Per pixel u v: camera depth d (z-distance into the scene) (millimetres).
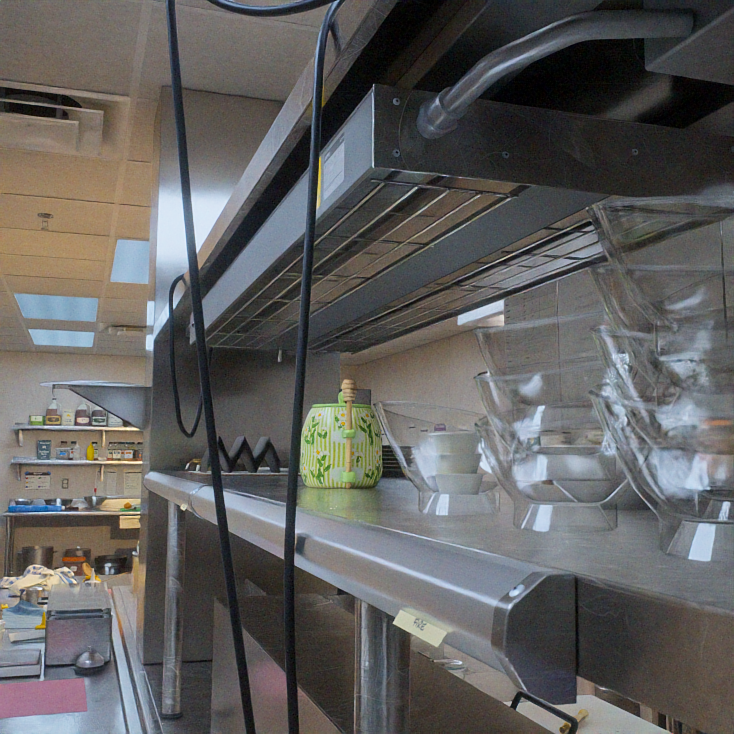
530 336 1558
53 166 3356
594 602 335
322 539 606
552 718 1927
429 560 440
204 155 2620
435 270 1125
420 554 456
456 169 741
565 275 1120
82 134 3011
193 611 2486
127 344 8794
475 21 688
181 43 2342
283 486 1283
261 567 2557
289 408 2628
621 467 742
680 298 1170
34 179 3518
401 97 732
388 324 1747
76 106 3014
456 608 384
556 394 1467
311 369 2660
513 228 915
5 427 9366
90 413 9523
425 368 8560
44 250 4748
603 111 923
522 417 1594
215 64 2466
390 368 9534
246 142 2664
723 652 267
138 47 2358
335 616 1625
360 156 753
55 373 9574
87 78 2566
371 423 1255
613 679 321
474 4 685
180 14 2188
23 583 3886
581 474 760
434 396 8313
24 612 3444
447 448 703
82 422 9416
